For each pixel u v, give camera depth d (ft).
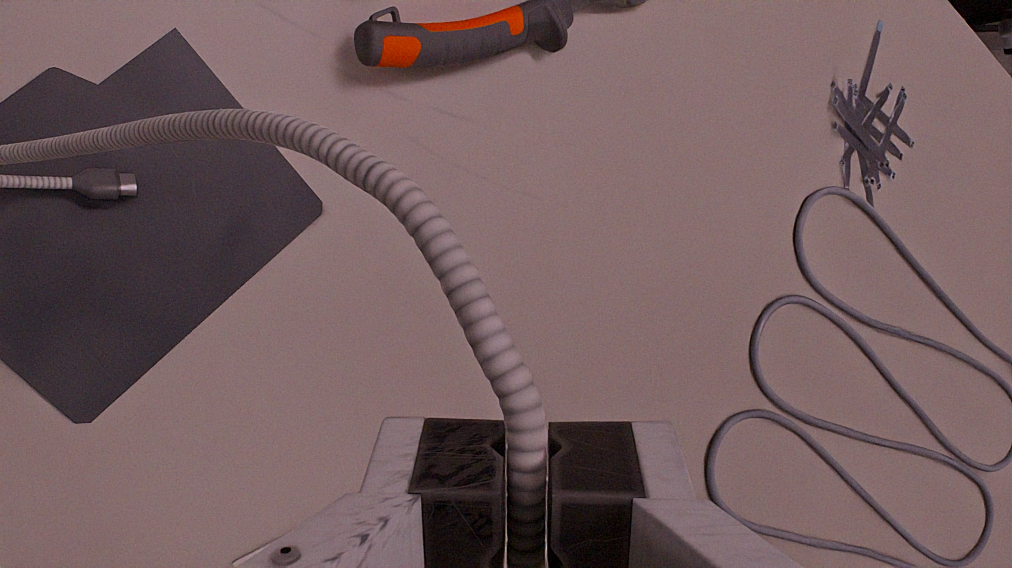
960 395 2.164
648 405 1.606
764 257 1.744
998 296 2.224
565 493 0.267
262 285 1.204
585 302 1.509
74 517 1.098
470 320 0.295
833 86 1.810
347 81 1.248
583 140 1.480
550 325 1.473
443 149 1.339
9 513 1.058
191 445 1.169
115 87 1.078
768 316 1.737
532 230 1.438
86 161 1.067
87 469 1.102
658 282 1.596
